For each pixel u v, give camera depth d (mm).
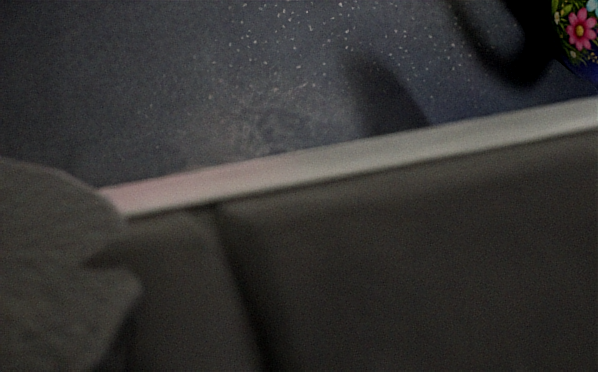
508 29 645
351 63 601
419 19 621
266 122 577
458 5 633
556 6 627
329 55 596
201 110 563
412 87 614
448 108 622
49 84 534
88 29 545
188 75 563
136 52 553
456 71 627
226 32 574
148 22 558
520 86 643
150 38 557
